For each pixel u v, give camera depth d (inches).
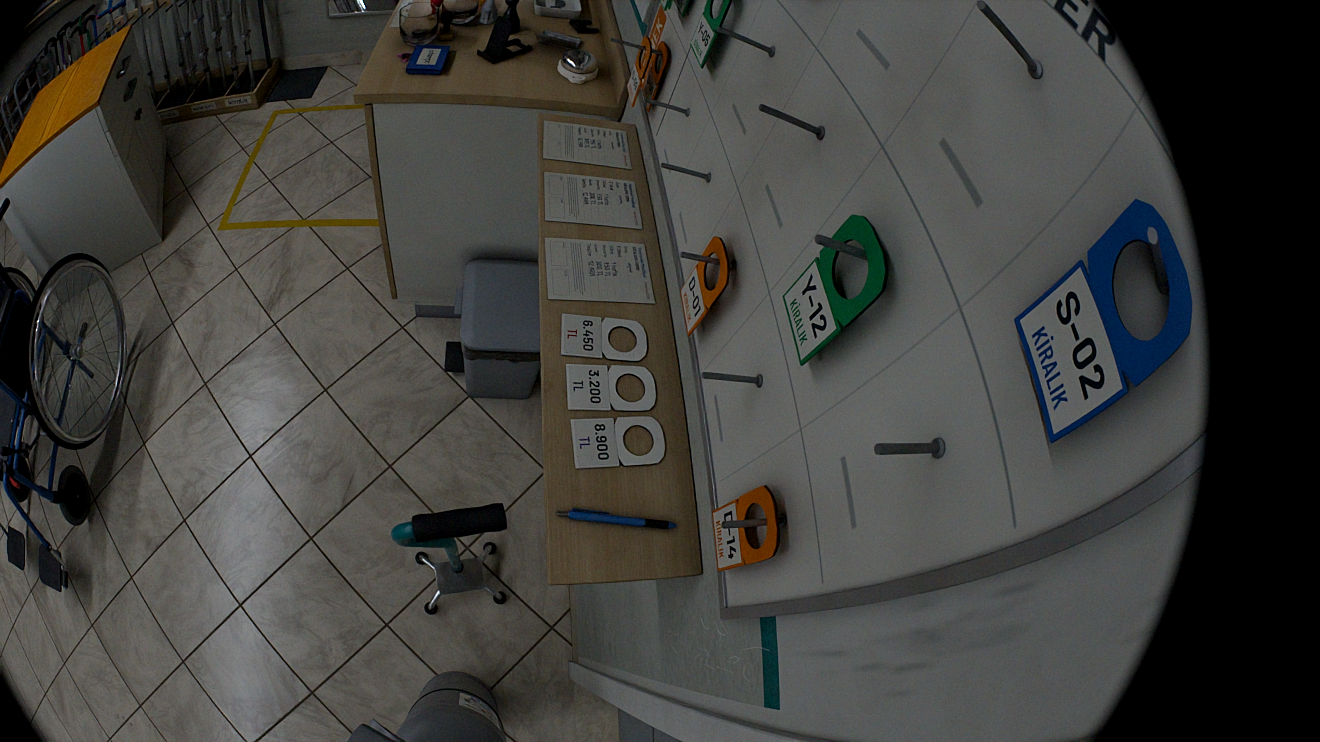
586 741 46.97
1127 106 2.89
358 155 76.12
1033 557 6.05
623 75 36.55
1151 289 3.49
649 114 30.42
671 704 23.24
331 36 79.96
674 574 22.48
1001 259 7.54
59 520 41.68
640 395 26.08
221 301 61.15
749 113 18.08
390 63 37.20
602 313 27.77
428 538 24.36
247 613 45.91
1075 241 5.42
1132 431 4.05
